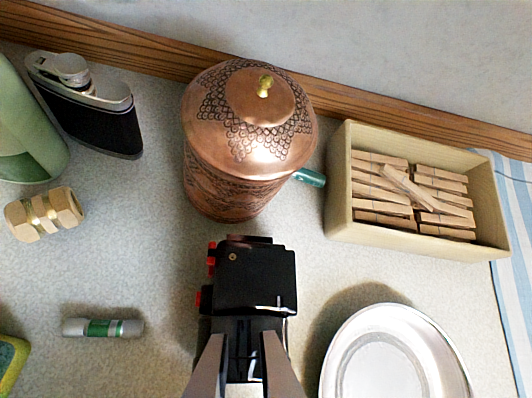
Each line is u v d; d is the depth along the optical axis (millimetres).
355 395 259
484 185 343
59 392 208
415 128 376
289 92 188
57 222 228
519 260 363
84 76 199
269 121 175
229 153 175
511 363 312
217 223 282
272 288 213
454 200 338
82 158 271
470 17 256
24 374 207
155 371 228
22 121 190
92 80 206
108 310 234
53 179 253
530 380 309
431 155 346
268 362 141
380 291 302
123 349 227
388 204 311
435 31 270
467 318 318
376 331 285
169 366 231
